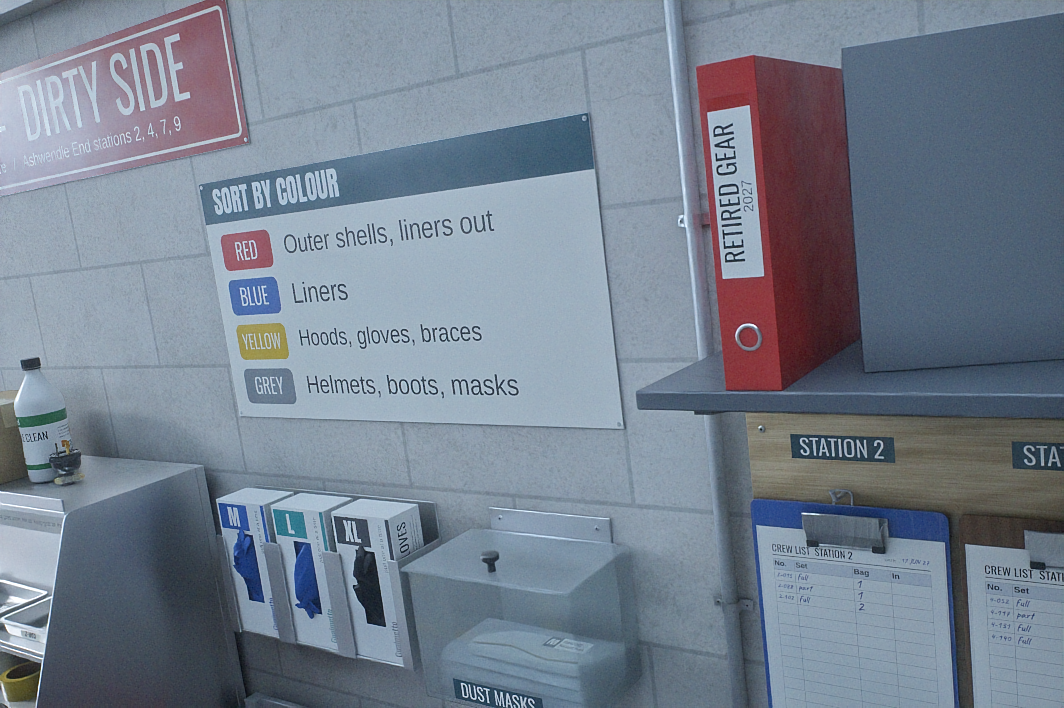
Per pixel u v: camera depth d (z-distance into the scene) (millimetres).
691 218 1162
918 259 869
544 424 1375
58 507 1599
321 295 1576
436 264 1427
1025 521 1018
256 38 1544
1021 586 1032
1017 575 1032
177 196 1735
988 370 849
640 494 1311
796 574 1176
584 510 1369
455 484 1498
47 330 2071
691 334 1220
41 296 2057
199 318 1771
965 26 979
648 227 1224
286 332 1641
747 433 1188
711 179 867
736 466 1222
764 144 841
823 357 970
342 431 1617
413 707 1657
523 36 1269
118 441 2003
